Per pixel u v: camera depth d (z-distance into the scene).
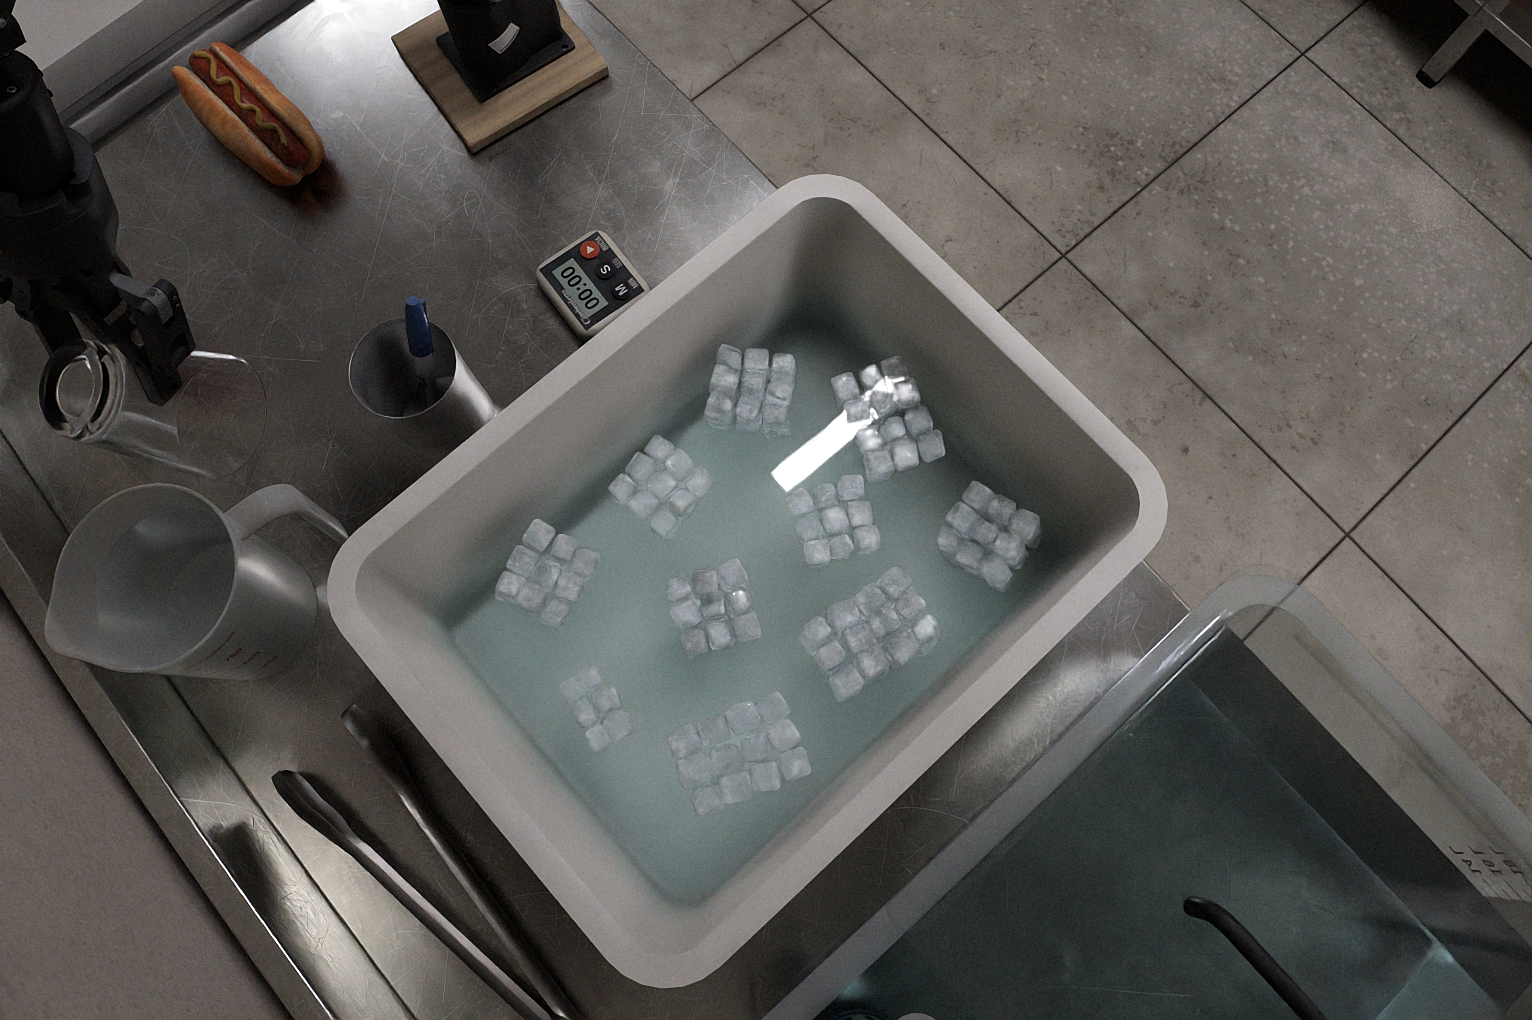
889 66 1.906
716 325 0.727
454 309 0.843
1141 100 1.893
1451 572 1.674
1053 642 0.607
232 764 0.751
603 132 0.885
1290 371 1.760
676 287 0.662
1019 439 0.713
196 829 0.644
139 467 0.807
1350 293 1.799
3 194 0.488
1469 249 1.824
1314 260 1.814
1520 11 1.709
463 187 0.871
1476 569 1.675
